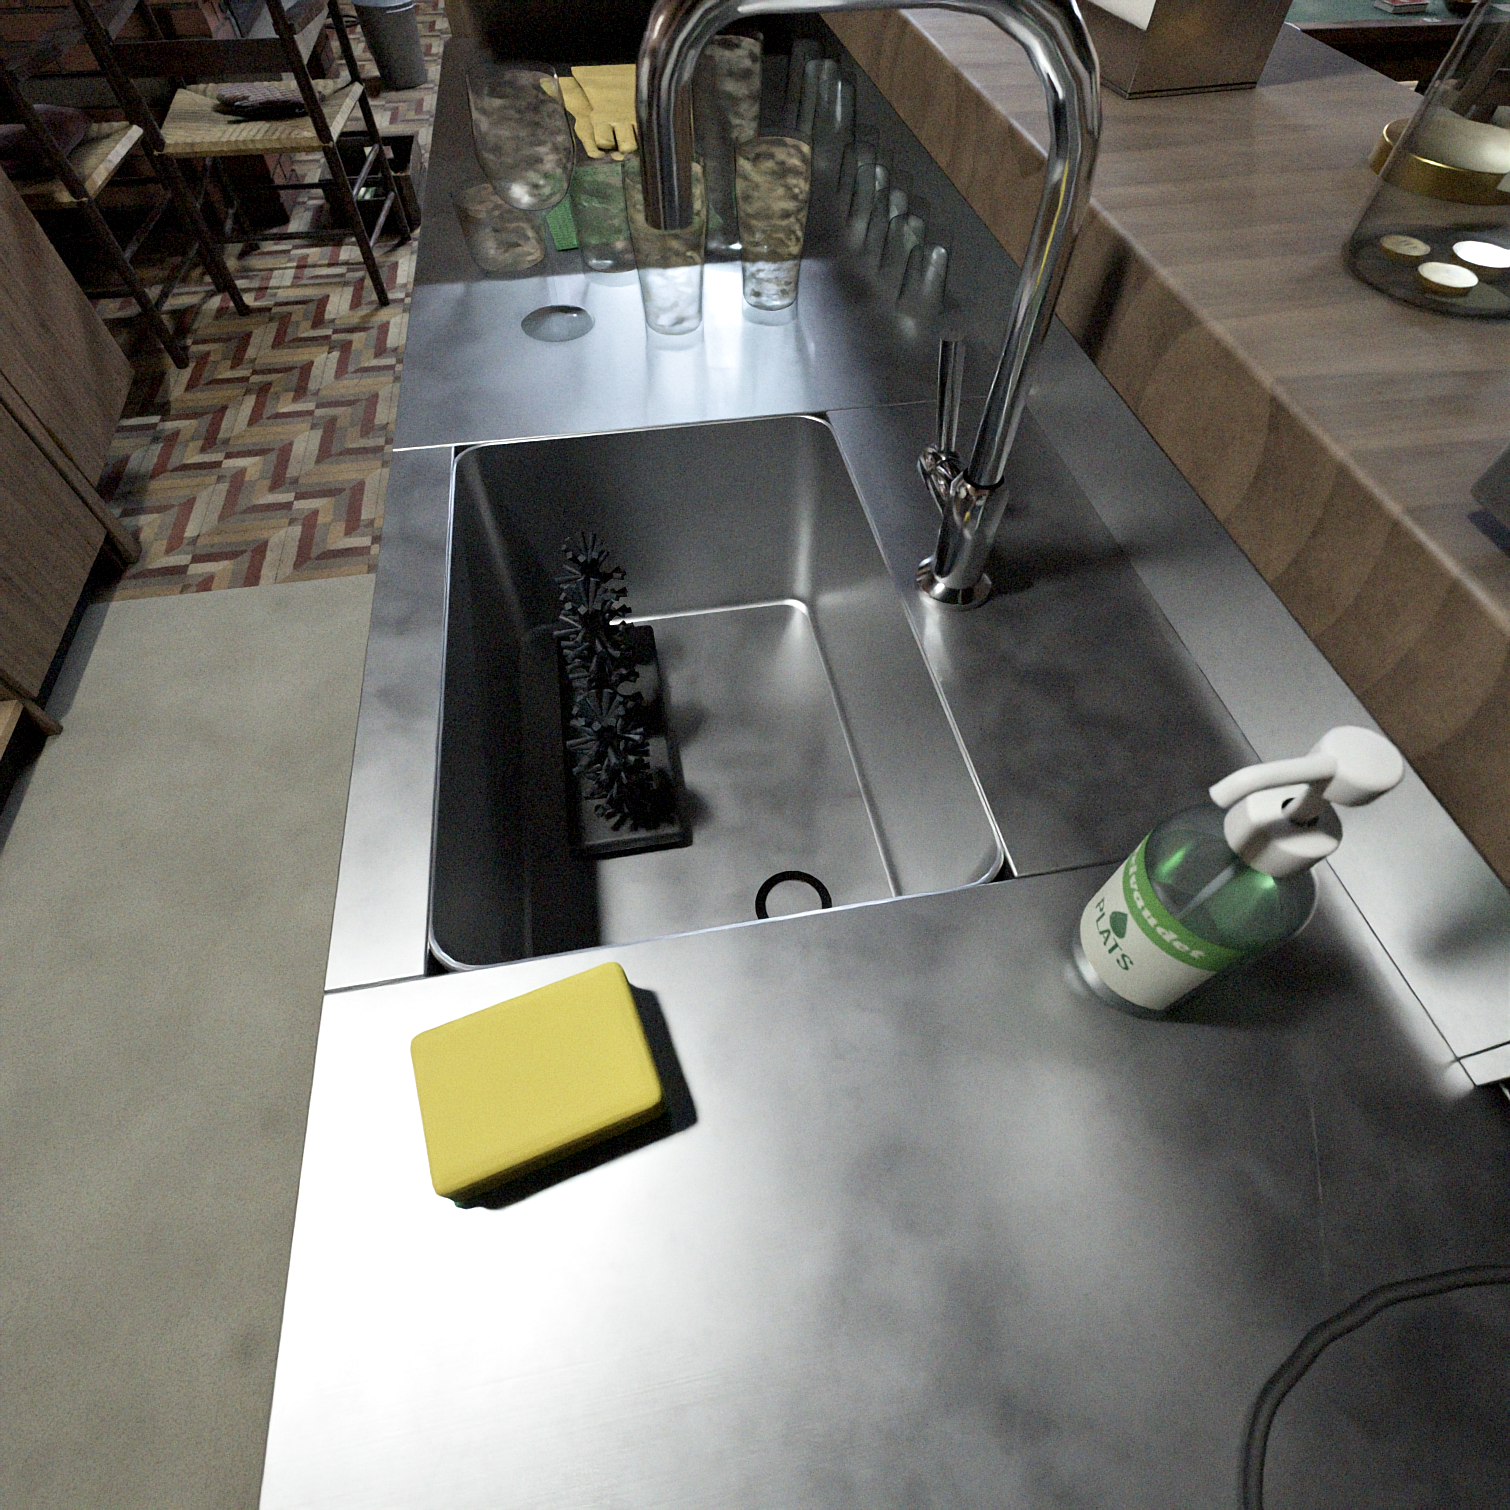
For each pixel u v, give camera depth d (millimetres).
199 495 1926
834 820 645
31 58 1742
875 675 590
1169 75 455
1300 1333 292
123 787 1449
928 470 494
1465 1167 324
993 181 465
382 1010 354
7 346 1497
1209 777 432
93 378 1755
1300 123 442
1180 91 464
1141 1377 284
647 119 280
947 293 738
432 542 531
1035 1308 295
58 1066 1172
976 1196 316
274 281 2538
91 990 1237
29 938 1283
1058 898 390
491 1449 270
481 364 657
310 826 1409
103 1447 932
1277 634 415
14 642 1411
